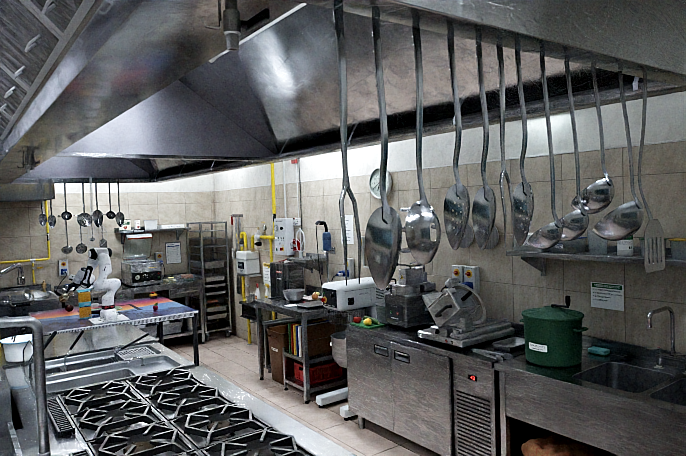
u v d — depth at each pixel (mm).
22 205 6928
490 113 1735
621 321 3365
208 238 7852
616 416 2724
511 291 4018
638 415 2635
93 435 2601
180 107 2687
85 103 1245
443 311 3629
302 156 2728
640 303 3266
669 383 2840
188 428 2420
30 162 2239
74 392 2990
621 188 3322
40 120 1445
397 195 4983
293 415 4889
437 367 3676
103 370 3519
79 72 976
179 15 707
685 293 3062
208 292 8057
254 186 7298
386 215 752
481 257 4230
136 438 2480
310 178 6178
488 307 4200
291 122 2545
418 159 806
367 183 5331
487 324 3815
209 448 2267
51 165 4251
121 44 820
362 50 1814
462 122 1830
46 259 7043
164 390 3144
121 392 3183
